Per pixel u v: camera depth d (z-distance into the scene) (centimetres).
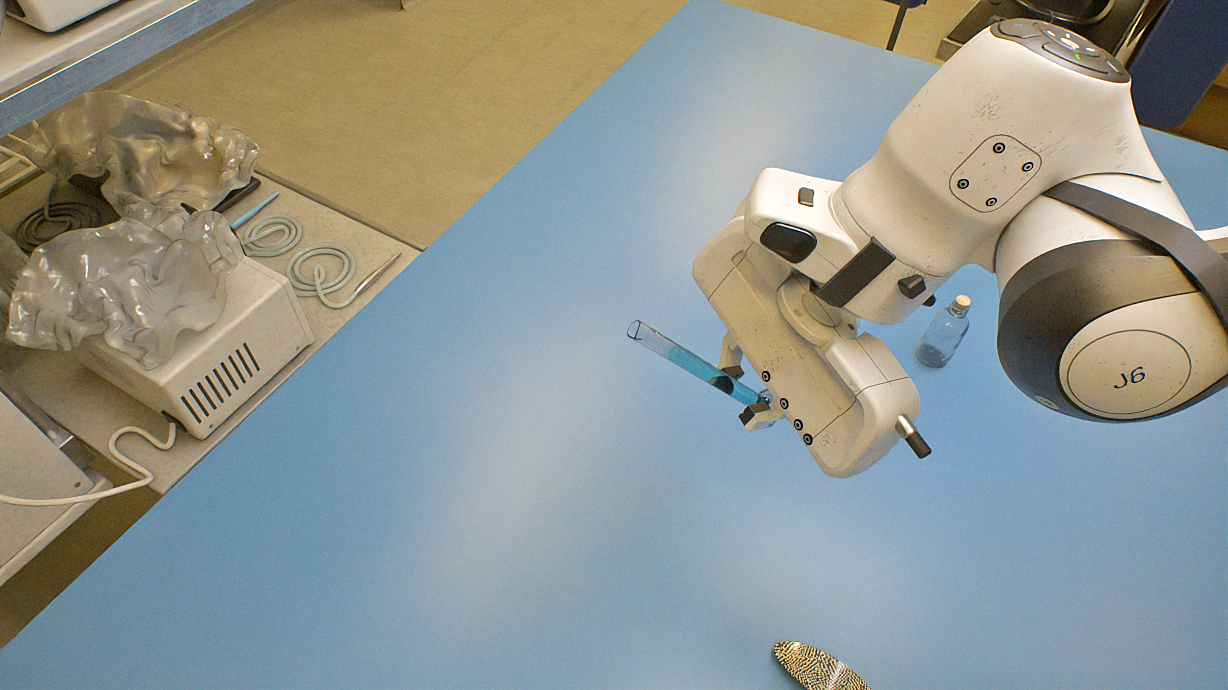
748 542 76.3
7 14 64.6
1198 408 88.0
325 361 89.1
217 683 66.8
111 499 154.6
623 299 96.4
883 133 119.8
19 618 139.4
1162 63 196.3
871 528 77.6
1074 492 80.8
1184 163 116.9
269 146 227.3
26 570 145.0
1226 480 82.1
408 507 77.7
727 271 57.0
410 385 87.2
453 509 77.7
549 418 84.9
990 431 85.3
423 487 79.2
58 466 95.9
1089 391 36.1
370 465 80.6
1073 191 40.2
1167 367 34.4
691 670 68.5
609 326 93.5
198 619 70.2
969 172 40.2
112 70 65.3
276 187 130.3
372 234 123.7
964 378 89.9
